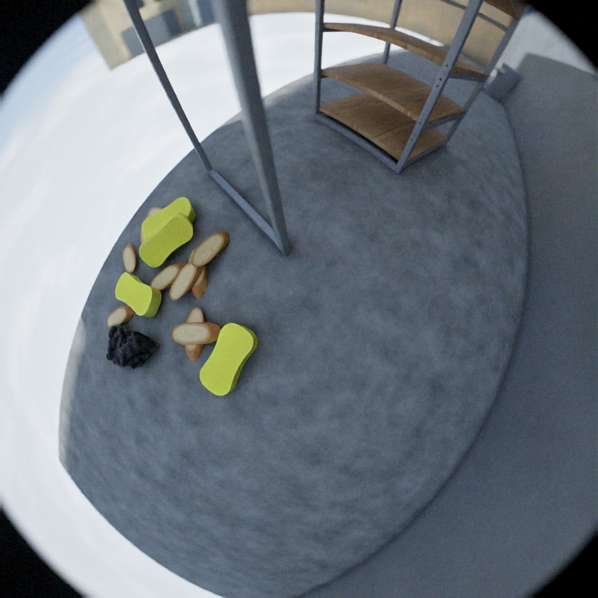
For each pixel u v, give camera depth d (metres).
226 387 0.481
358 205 0.629
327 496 0.464
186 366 0.535
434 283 0.584
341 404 0.523
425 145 0.626
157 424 0.496
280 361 0.543
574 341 0.267
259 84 0.135
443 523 0.319
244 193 0.636
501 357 0.539
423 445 0.493
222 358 0.494
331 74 0.470
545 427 0.248
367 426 0.510
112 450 0.456
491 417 0.480
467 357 0.542
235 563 0.368
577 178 0.263
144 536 0.352
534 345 0.442
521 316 0.565
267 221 0.615
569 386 0.230
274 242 0.579
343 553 0.399
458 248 0.609
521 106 0.669
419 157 0.640
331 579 0.350
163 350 0.542
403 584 0.179
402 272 0.589
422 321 0.563
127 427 0.485
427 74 0.972
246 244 0.601
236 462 0.484
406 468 0.479
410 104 0.431
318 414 0.517
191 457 0.480
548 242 0.487
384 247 0.603
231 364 0.492
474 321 0.563
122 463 0.449
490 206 0.655
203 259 0.545
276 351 0.548
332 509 0.453
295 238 0.605
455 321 0.563
